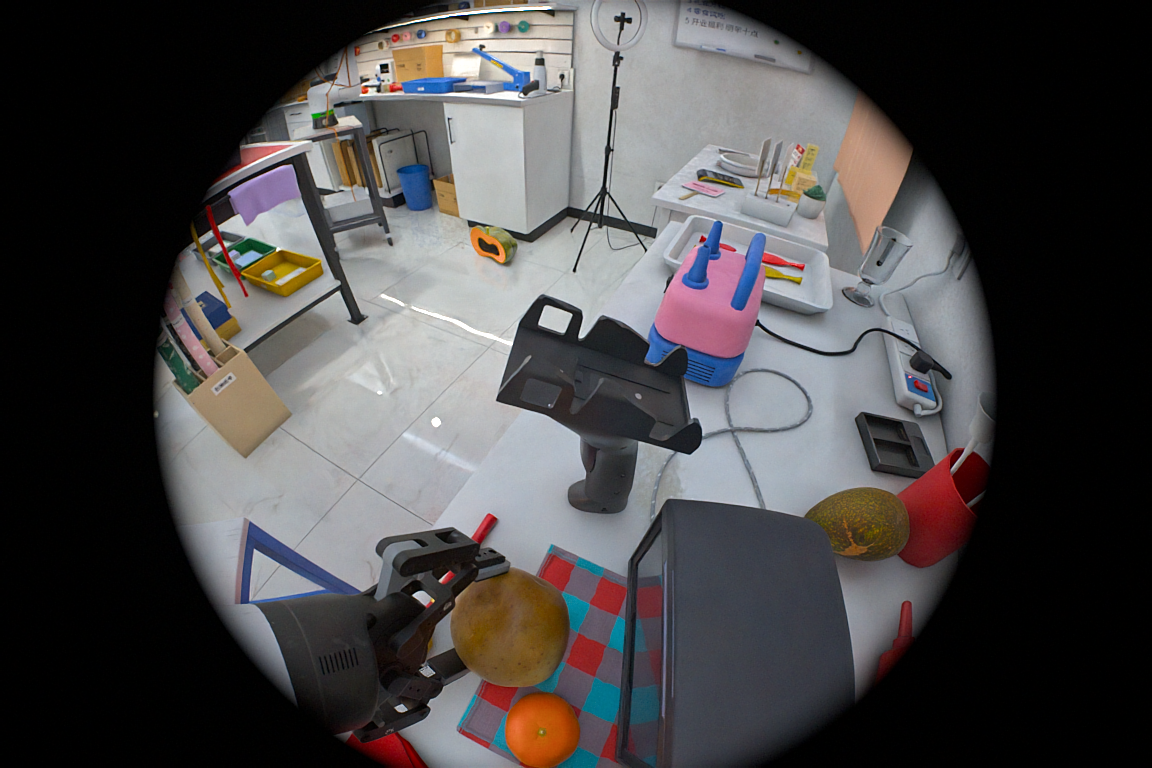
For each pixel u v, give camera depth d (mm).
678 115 1980
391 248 2324
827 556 202
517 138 1905
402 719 201
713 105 1864
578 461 407
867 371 539
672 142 2100
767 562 191
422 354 1658
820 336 591
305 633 140
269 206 1138
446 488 1225
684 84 1850
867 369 542
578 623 299
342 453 1288
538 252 2351
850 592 319
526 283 2095
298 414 1392
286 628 136
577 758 232
